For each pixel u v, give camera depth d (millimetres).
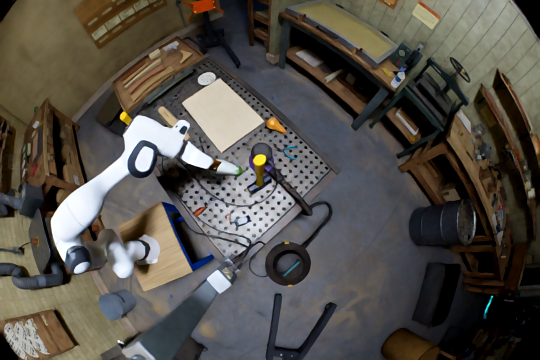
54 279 688
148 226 1000
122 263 601
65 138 1558
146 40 2105
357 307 1497
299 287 1572
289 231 1719
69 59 1251
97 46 1505
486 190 917
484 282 1010
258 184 873
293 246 1374
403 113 1689
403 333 1239
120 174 503
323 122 2044
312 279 1594
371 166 1916
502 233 787
